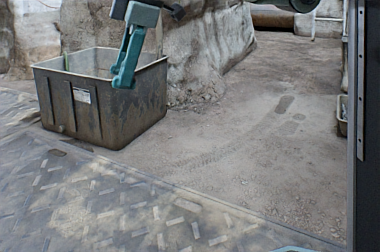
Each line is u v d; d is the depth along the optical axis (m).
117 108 1.393
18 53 2.618
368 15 0.354
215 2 2.481
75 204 1.083
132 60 0.414
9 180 1.230
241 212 1.018
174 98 1.892
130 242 0.916
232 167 1.272
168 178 1.215
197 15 2.207
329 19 3.627
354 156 0.390
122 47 0.482
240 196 1.100
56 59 1.797
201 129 1.609
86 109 1.473
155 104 1.675
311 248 0.873
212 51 2.413
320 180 1.169
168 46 1.953
